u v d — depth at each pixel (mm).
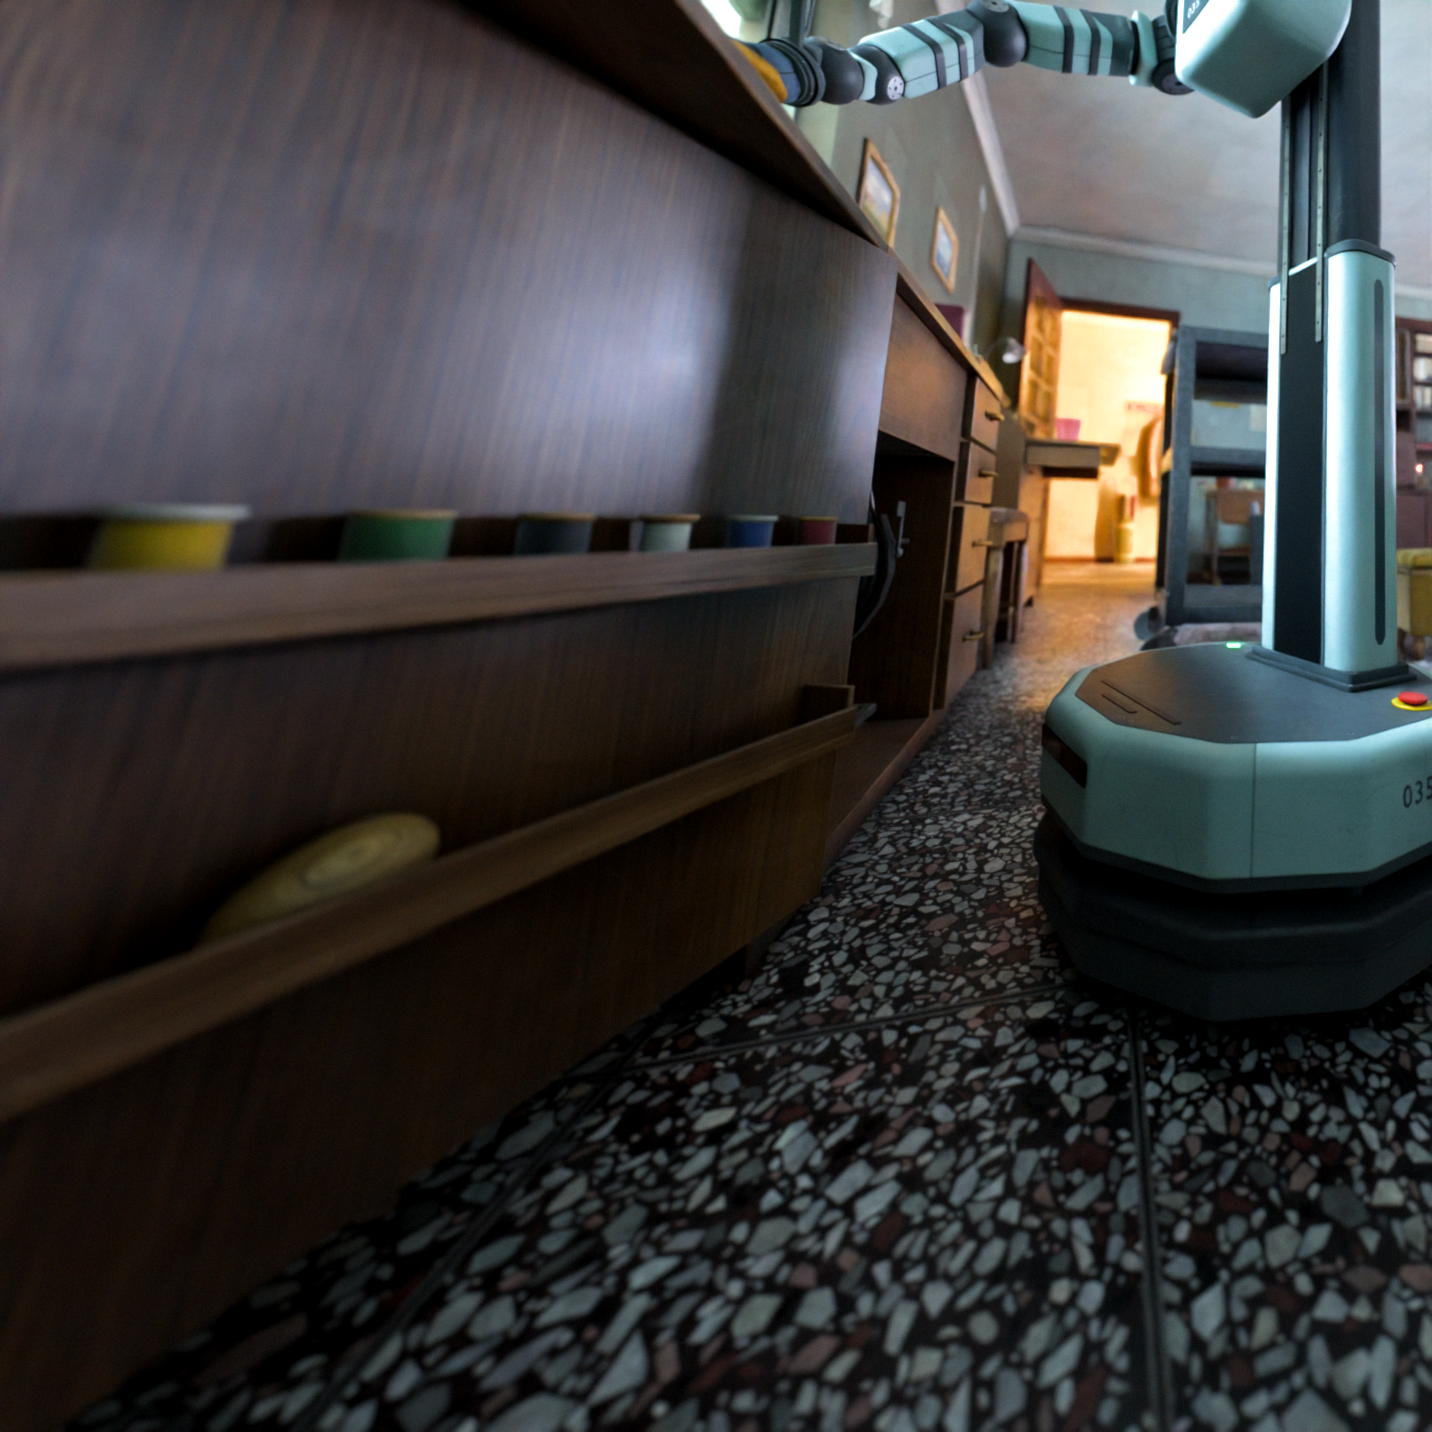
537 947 367
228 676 264
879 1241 365
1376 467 798
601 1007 399
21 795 223
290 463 279
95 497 236
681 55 377
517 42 355
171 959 252
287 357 279
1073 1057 492
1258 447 4712
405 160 313
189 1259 256
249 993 241
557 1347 316
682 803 399
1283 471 882
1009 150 3459
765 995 548
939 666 1115
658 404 430
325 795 290
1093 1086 467
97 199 236
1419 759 571
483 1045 344
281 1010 278
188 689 255
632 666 415
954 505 1164
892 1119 438
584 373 388
